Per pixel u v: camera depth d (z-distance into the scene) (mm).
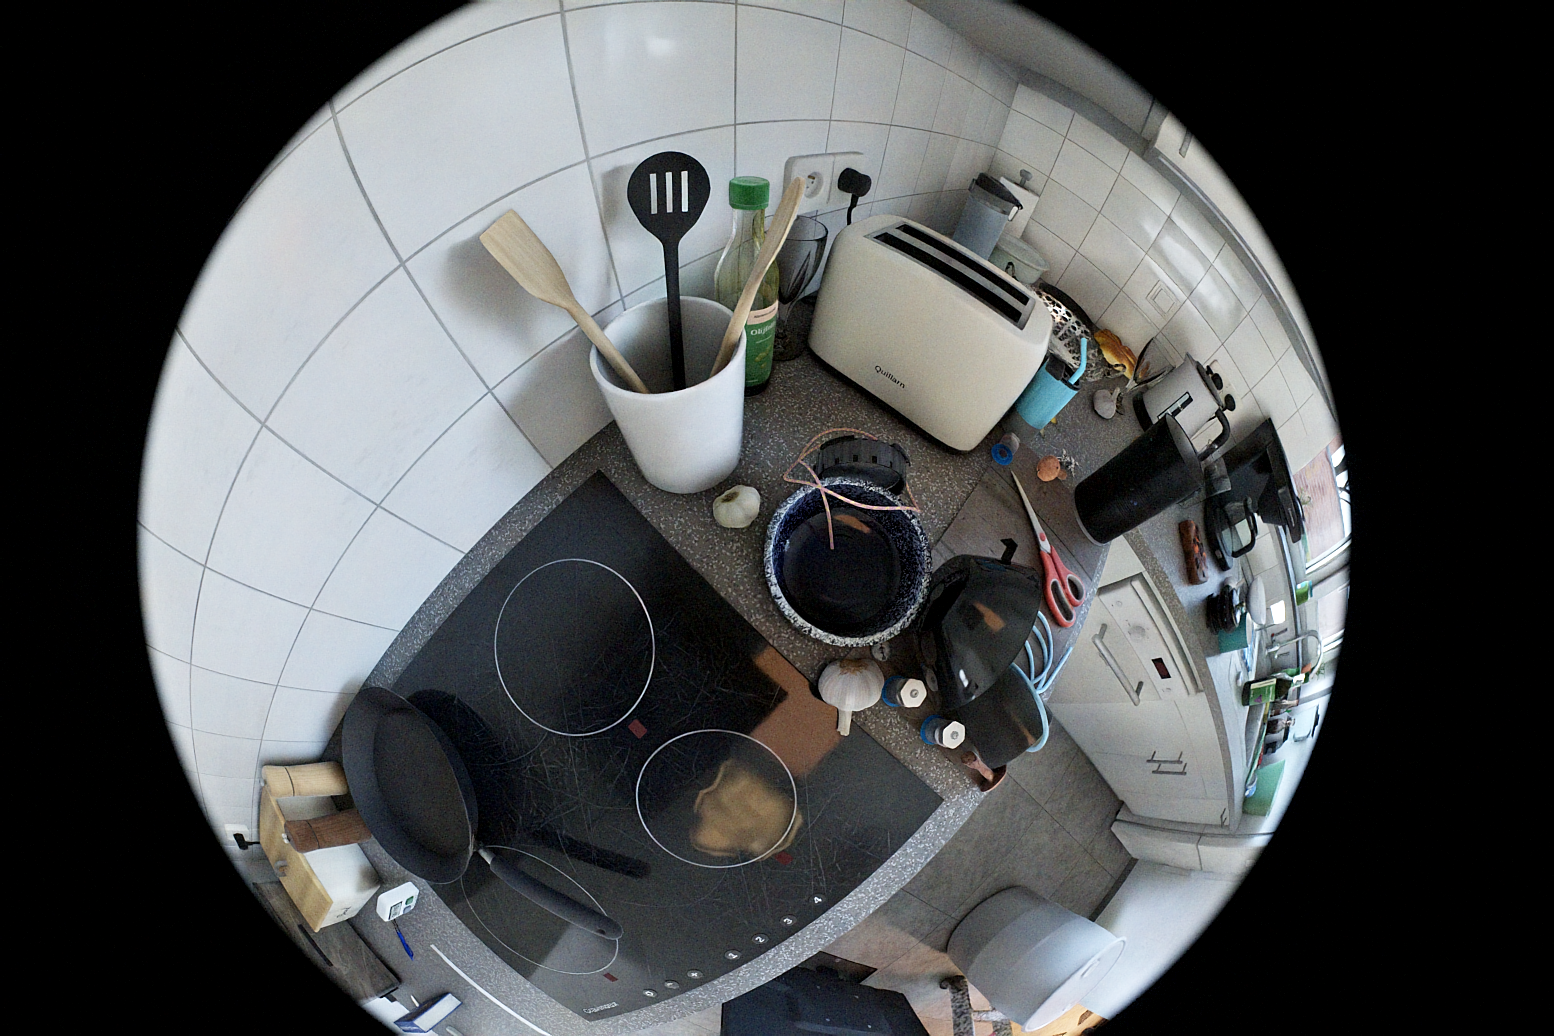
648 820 287
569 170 160
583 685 329
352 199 56
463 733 303
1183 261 220
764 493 402
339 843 157
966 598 248
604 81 102
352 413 164
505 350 251
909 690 296
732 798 297
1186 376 323
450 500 307
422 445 241
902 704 296
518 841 266
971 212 406
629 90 120
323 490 170
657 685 332
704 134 193
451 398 238
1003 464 414
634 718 321
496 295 206
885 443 324
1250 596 319
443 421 246
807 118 219
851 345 393
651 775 303
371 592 269
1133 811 744
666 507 396
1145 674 521
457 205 124
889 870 271
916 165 372
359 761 246
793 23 86
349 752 237
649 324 306
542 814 281
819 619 346
